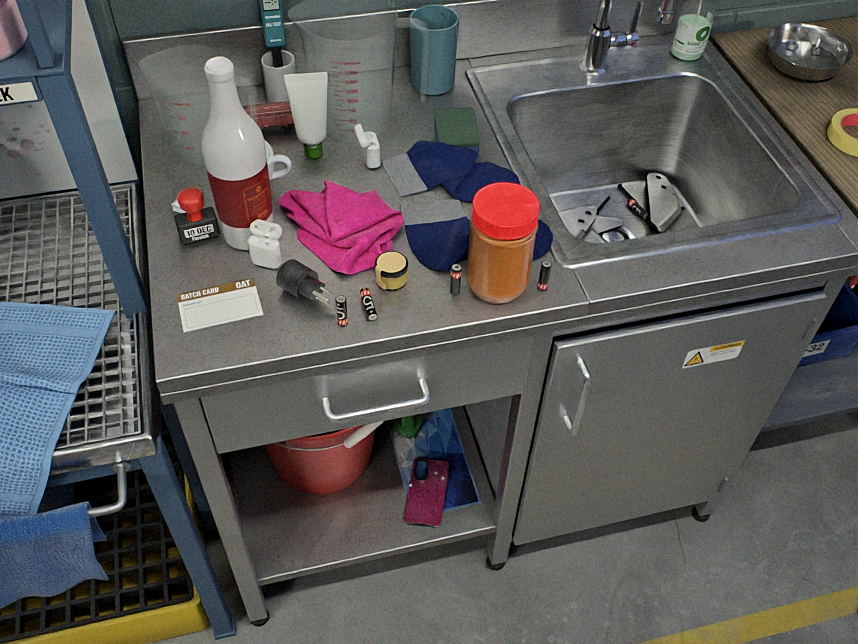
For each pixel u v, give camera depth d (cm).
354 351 113.4
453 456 182.2
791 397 189.9
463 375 125.1
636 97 155.4
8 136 141.0
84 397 128.1
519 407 139.0
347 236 123.3
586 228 157.7
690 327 130.9
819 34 161.9
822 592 184.2
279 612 178.8
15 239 149.1
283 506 174.0
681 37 153.8
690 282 121.1
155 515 191.3
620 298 119.3
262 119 138.1
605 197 167.0
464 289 119.3
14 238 144.6
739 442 165.2
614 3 154.9
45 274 143.9
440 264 121.1
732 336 135.9
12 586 124.6
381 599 181.0
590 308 119.3
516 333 119.2
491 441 173.0
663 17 125.6
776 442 208.5
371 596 181.4
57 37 105.5
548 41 157.4
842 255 125.3
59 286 137.1
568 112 154.0
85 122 109.1
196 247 123.4
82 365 126.6
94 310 133.5
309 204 126.5
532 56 156.9
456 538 171.6
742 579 185.7
